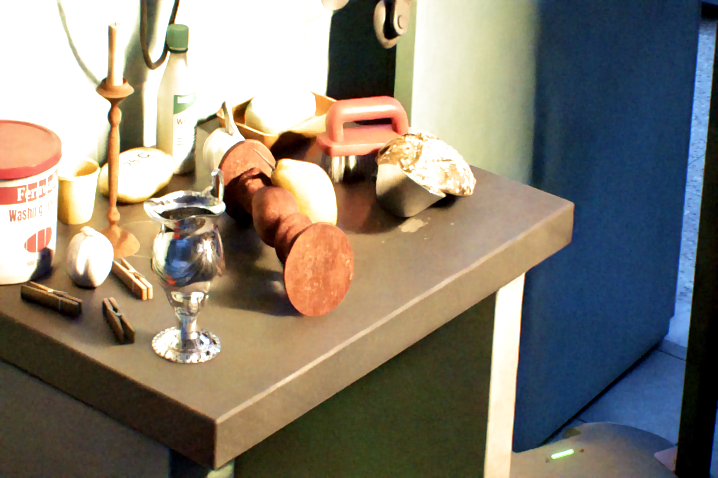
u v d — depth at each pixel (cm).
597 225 309.6
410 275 209.1
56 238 211.1
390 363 242.9
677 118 329.3
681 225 348.2
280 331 195.7
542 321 299.1
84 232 199.2
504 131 277.1
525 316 293.8
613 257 317.2
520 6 274.3
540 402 303.9
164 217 189.1
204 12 239.7
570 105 293.5
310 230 196.5
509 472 263.4
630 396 325.0
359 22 267.5
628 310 326.5
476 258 213.9
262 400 184.6
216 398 182.9
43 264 202.5
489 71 270.2
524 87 279.8
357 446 248.8
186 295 187.0
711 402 261.2
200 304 188.8
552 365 305.1
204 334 191.7
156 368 187.2
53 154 200.1
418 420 241.9
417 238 217.5
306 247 196.8
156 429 184.1
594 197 306.8
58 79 220.4
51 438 194.5
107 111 228.4
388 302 203.1
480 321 233.2
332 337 195.4
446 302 209.3
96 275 199.5
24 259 200.3
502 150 277.7
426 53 254.9
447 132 263.4
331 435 251.2
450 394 238.1
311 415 252.6
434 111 259.4
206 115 243.9
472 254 214.8
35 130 206.1
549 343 302.7
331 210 212.7
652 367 334.6
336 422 250.2
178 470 185.9
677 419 319.1
